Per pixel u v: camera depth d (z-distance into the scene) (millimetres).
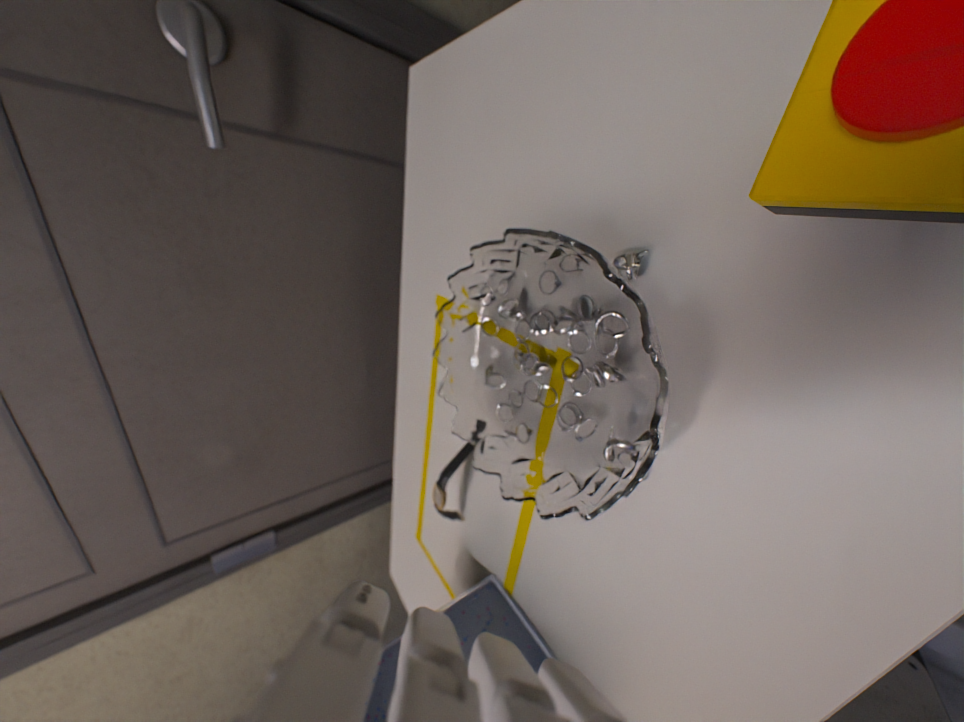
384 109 515
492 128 304
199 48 333
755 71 158
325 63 449
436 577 574
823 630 168
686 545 218
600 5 211
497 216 316
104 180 368
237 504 609
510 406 322
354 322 618
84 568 495
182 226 422
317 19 429
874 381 142
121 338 426
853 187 107
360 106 493
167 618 603
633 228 215
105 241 386
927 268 127
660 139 195
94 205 370
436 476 513
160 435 493
